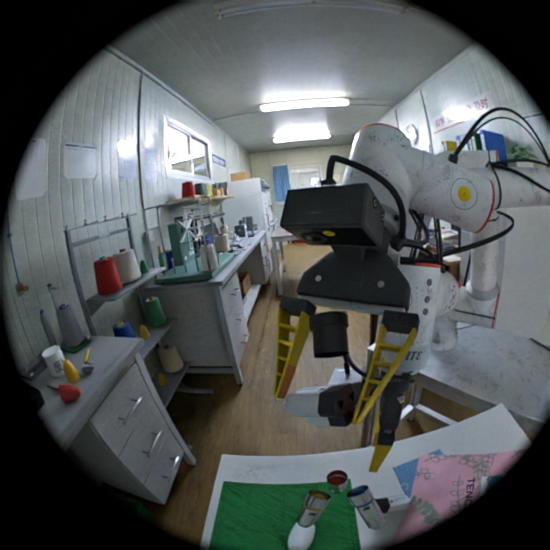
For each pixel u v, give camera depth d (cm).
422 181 25.9
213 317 165.5
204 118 313.9
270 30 134.5
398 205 21.7
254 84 241.3
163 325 140.0
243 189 374.6
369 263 22.9
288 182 693.4
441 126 225.0
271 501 31.9
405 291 20.5
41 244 75.7
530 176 29.0
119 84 118.2
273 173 686.8
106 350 76.9
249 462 41.6
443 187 25.4
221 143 403.6
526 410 38.6
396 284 20.9
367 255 23.4
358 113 381.9
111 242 135.2
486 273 59.3
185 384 178.1
